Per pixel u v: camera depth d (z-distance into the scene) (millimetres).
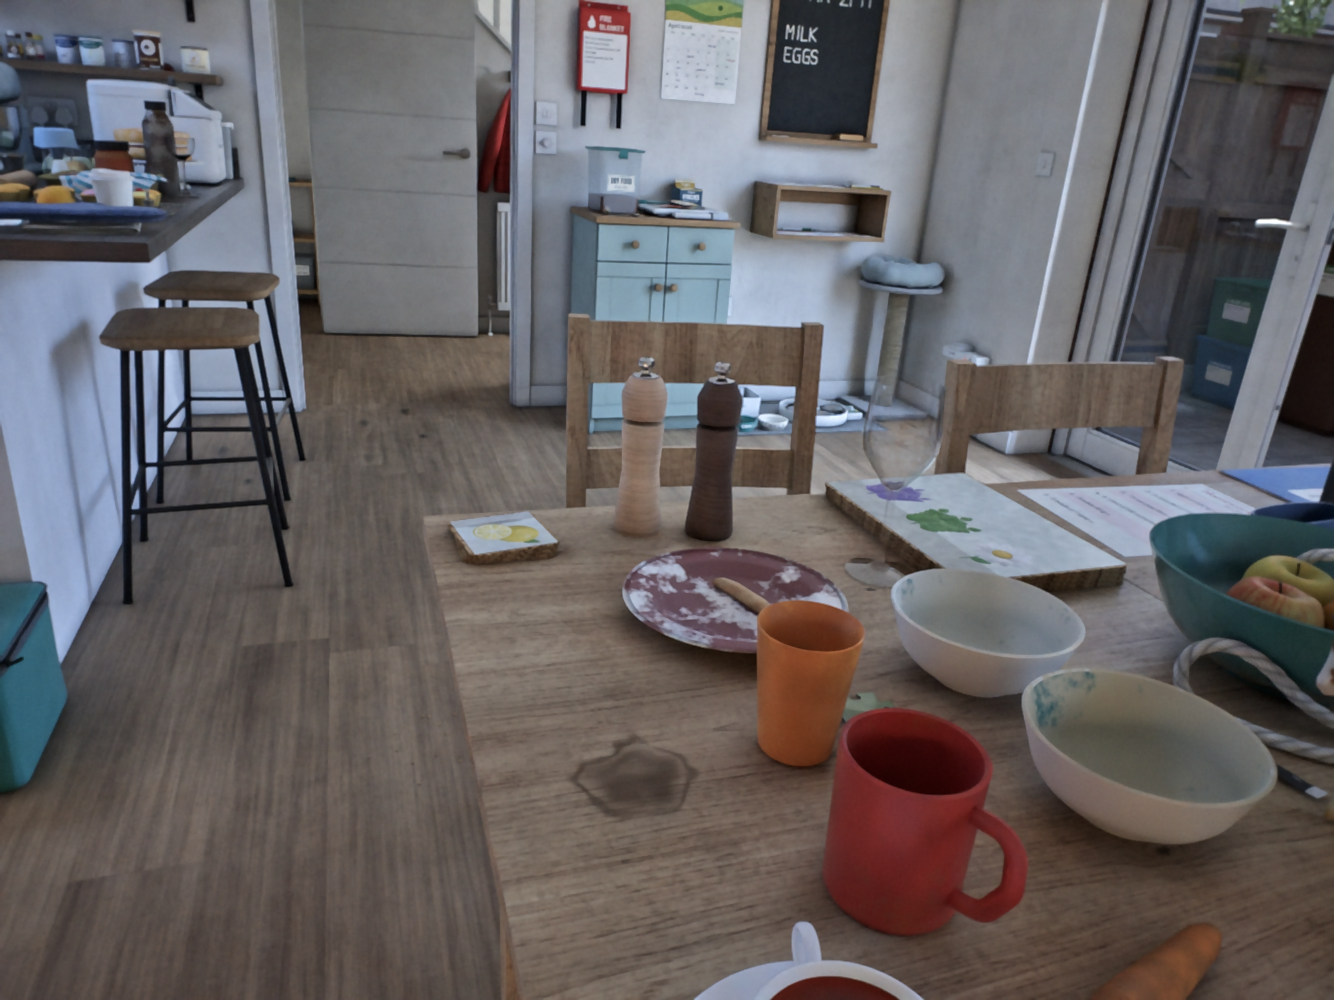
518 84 3661
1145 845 601
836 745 680
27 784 1678
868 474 3589
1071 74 3497
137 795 1670
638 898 532
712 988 456
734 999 455
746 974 466
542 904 523
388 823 1645
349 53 4768
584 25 3625
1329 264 4455
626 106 3827
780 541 1024
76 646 2109
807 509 1119
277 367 3780
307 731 1874
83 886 1469
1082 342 3807
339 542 2711
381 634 2244
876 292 4492
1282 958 521
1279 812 641
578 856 559
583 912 520
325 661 2118
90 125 3294
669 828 587
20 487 1856
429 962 1379
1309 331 4582
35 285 2016
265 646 2160
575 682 736
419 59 4843
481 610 835
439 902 1486
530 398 4141
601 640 799
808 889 547
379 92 4861
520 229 3861
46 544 1990
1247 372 3135
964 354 4081
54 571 2031
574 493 1547
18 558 1872
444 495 3105
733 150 4028
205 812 1641
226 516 2831
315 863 1546
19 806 1625
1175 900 558
